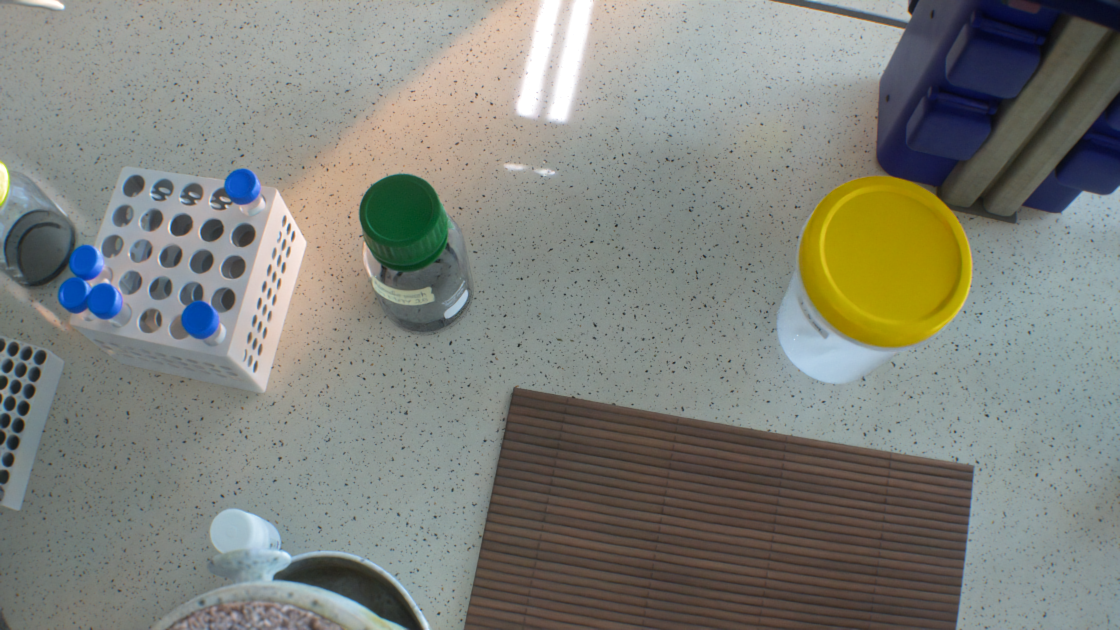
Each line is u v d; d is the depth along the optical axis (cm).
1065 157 66.8
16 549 67.7
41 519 68.6
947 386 71.9
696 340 73.1
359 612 46.3
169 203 66.8
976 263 75.1
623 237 75.7
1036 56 55.9
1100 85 56.8
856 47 81.5
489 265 75.0
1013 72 57.5
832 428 70.9
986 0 55.2
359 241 75.7
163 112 79.6
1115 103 58.4
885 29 82.2
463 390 71.9
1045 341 73.0
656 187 77.1
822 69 80.7
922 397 71.6
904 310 58.8
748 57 81.0
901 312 58.7
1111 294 74.3
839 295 58.9
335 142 78.4
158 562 67.7
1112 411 71.1
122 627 66.1
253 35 82.0
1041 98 60.1
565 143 78.3
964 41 57.0
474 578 67.3
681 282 74.5
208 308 60.9
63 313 73.9
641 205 76.6
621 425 70.8
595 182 77.2
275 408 71.5
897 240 60.3
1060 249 75.5
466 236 75.8
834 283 59.3
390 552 68.2
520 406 71.2
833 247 60.1
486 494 69.5
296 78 80.4
